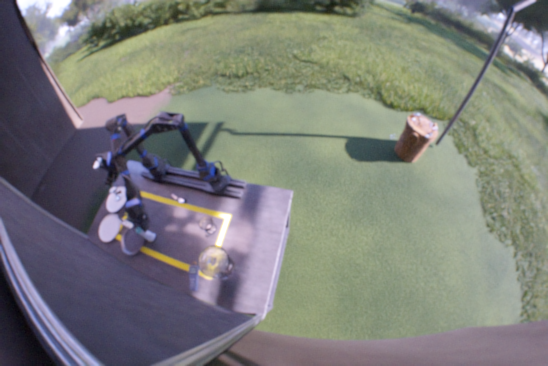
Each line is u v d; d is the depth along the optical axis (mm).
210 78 3623
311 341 1195
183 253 993
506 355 307
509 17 735
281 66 3765
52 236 390
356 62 3916
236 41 5099
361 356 816
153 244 1010
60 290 150
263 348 860
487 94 4294
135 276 706
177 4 8017
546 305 911
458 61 5913
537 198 1958
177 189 1230
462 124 2920
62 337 61
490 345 497
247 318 737
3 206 197
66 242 468
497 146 2592
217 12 9645
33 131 1868
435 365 502
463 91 3847
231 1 7929
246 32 5590
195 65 4105
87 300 187
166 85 3515
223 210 1150
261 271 958
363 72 3730
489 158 2481
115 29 8613
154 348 175
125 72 4357
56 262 232
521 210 1853
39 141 2066
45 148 2252
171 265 949
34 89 1636
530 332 377
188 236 1052
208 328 387
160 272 921
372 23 7260
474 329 985
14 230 168
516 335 449
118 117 763
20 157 1637
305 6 7938
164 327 269
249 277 939
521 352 256
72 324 105
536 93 8095
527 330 426
